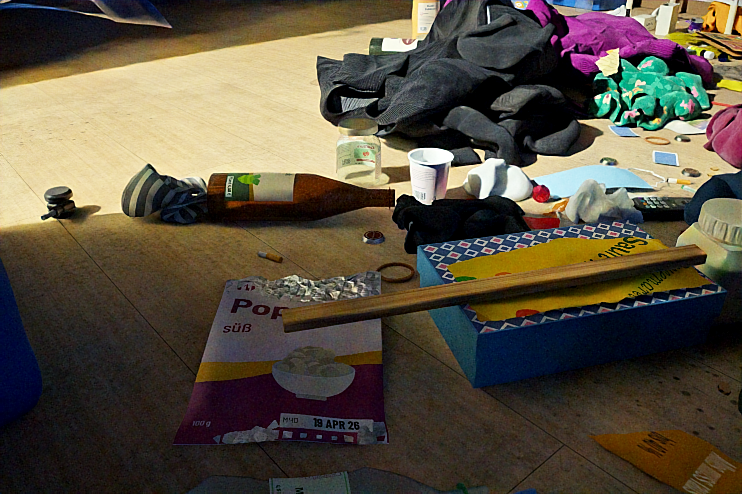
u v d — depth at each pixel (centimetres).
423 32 206.3
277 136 120.3
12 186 99.2
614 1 280.6
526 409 54.4
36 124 129.0
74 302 69.4
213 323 63.5
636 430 52.0
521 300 57.3
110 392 56.3
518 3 179.4
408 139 118.5
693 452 48.8
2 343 49.6
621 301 57.7
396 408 54.6
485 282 57.5
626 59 155.9
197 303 69.3
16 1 330.8
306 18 254.9
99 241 82.3
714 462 48.2
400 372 58.9
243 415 52.7
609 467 48.5
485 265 62.8
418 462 49.2
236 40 211.7
